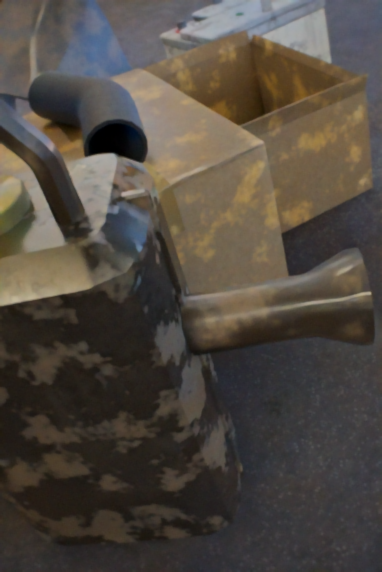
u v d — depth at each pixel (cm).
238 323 39.4
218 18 102.6
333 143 78.0
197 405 41.4
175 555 51.7
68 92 66.6
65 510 47.8
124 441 40.5
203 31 98.7
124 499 46.2
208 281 65.2
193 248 61.9
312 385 62.6
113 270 31.3
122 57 109.8
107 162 37.2
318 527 50.6
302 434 58.4
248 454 58.1
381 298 69.4
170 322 36.5
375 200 83.6
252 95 103.2
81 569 52.4
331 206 84.1
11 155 70.7
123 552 53.0
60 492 45.6
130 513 47.9
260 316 39.1
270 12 100.0
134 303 32.8
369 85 111.0
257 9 102.1
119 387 36.5
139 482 44.3
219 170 58.2
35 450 41.5
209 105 100.6
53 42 99.6
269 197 62.8
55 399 37.4
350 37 131.6
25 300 31.6
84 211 33.4
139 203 34.8
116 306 32.4
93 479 44.1
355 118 77.4
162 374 36.8
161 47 153.6
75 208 32.4
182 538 52.9
